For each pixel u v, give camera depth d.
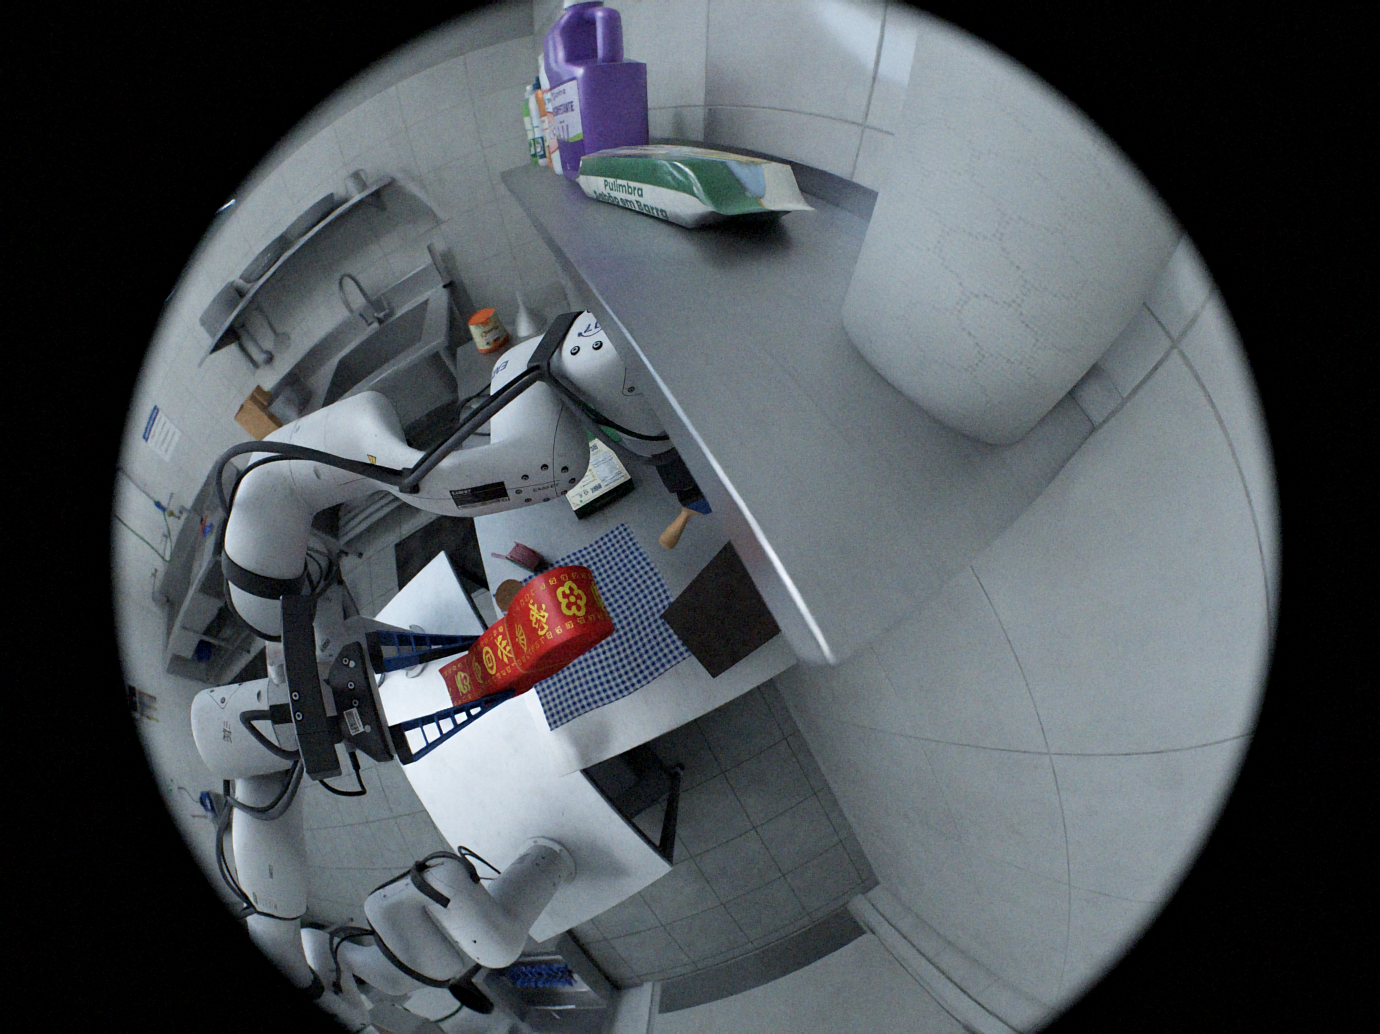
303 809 0.890
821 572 0.086
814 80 0.102
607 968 0.854
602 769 0.991
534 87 0.186
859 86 0.083
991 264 0.052
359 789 1.067
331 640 0.356
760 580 0.102
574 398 0.217
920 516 0.092
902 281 0.081
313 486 0.157
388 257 0.809
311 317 0.726
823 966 0.669
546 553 0.636
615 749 0.518
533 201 0.225
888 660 0.524
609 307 0.126
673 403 0.106
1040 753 0.237
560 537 0.648
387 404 0.192
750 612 0.480
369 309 0.948
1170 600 0.084
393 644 0.241
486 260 1.157
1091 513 0.151
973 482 0.098
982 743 0.340
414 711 0.569
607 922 0.977
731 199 0.137
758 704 1.373
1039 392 0.075
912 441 0.103
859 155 0.153
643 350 0.114
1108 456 0.122
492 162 0.703
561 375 0.232
